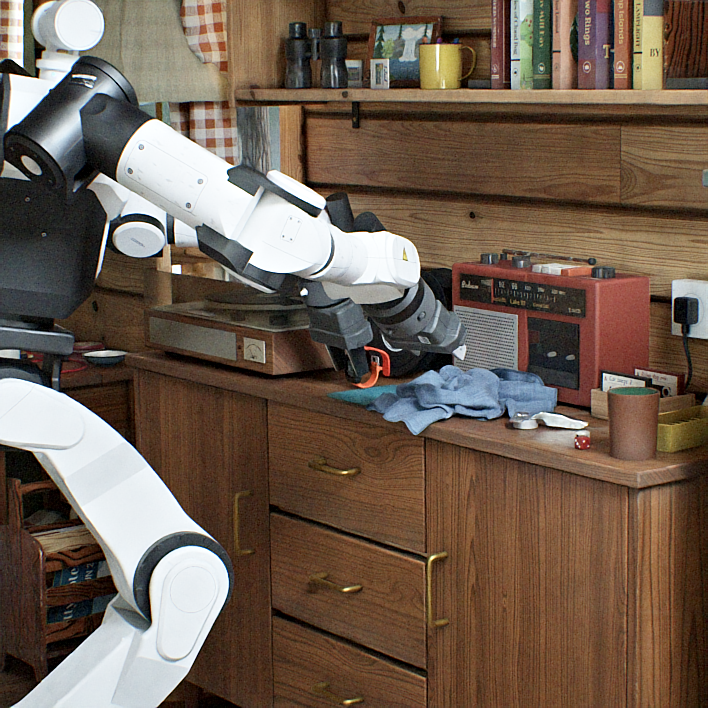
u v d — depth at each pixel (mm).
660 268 2832
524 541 2492
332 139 3487
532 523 2475
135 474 2475
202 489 3162
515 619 2525
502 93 2765
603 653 2389
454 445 2594
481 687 2600
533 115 3038
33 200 2297
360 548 2803
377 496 2754
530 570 2488
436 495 2638
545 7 2753
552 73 2755
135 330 4172
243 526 3068
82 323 4374
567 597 2434
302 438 2899
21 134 2135
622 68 2616
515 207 3087
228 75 3357
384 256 2309
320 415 2852
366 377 3018
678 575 2369
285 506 2959
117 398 4020
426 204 3278
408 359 2966
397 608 2742
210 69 3401
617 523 2342
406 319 2444
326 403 2815
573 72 2718
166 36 3374
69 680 2510
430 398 2683
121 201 2352
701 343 2780
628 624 2345
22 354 4146
